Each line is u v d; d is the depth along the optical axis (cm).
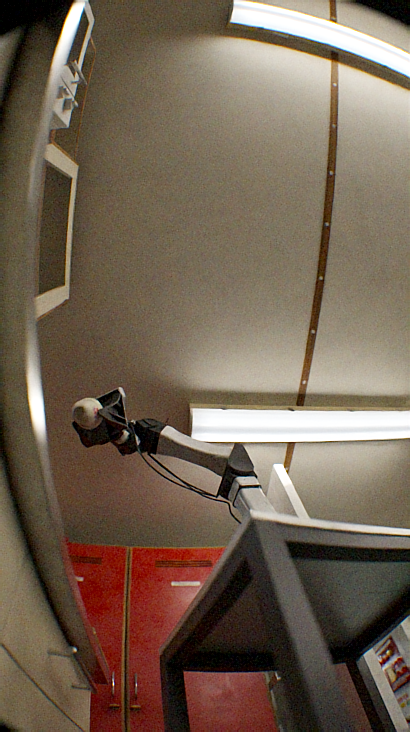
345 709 16.4
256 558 33.5
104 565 159.0
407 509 218.1
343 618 51.2
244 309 153.7
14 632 26.7
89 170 123.4
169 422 168.7
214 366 161.5
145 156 124.5
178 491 184.1
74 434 165.0
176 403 165.7
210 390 165.4
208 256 143.6
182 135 122.8
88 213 130.3
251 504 71.1
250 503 71.4
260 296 152.5
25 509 34.7
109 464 173.2
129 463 174.3
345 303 158.1
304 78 115.6
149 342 153.8
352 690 68.7
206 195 134.0
